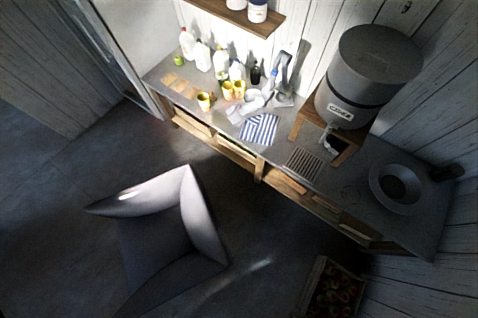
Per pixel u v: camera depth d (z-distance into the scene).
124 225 1.492
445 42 0.892
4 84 1.578
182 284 1.131
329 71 0.985
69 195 2.026
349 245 1.896
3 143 2.236
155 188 1.366
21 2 1.427
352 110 0.985
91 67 2.027
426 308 1.091
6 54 1.503
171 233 1.444
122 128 2.346
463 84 0.971
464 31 0.833
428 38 0.914
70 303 1.673
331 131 1.140
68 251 1.826
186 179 1.390
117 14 1.382
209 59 1.669
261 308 1.686
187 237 1.452
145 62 1.752
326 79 1.014
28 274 1.748
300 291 1.741
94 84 2.136
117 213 1.361
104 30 1.367
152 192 1.363
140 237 1.432
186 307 1.678
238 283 1.754
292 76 1.542
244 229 1.934
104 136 2.299
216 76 1.553
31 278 1.737
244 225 1.948
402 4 0.877
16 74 1.608
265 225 1.952
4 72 1.543
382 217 1.269
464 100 1.019
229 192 2.074
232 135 1.481
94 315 1.645
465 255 1.061
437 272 1.148
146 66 1.781
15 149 2.211
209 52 1.680
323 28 1.143
